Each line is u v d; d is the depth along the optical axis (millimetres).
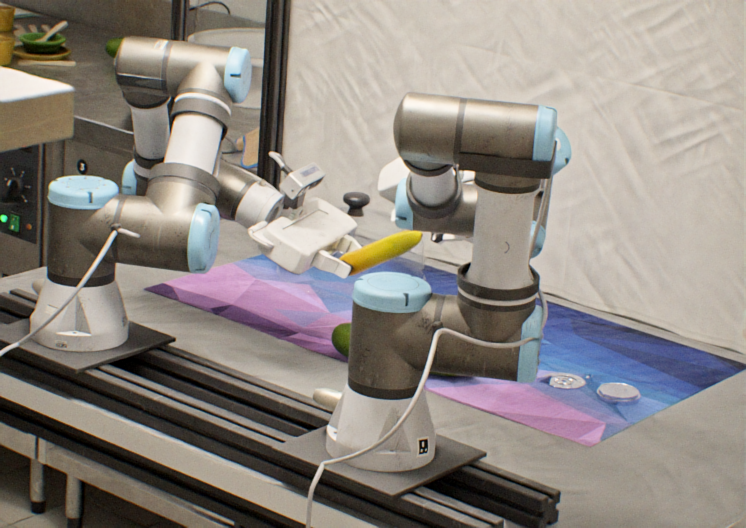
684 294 2992
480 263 2282
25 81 1354
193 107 2666
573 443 2581
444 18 3174
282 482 2402
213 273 3123
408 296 2307
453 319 2304
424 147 2232
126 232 2587
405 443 2342
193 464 2476
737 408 2740
